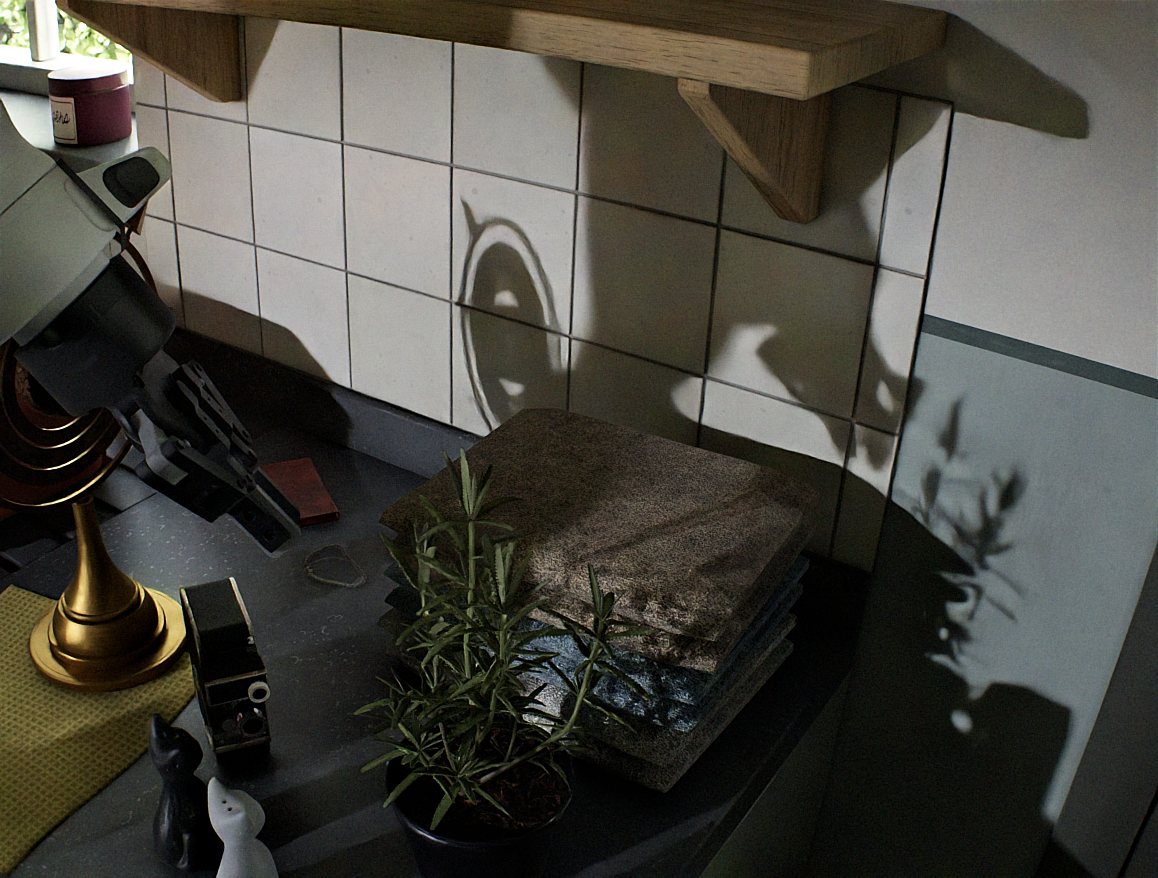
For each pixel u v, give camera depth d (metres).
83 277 0.557
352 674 0.943
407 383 1.197
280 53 1.125
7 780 0.802
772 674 0.951
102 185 0.569
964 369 0.883
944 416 0.906
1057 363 0.840
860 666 1.036
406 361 1.186
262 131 1.177
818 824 1.133
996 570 0.929
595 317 1.042
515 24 0.675
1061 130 0.776
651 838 0.802
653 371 1.030
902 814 1.072
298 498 1.153
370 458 1.248
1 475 1.076
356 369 1.230
